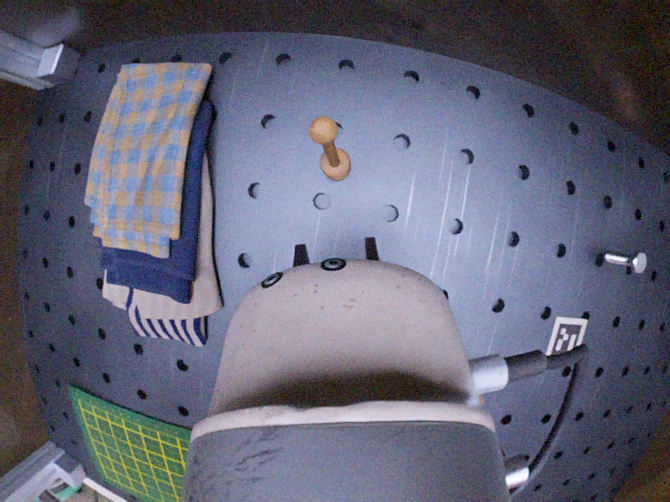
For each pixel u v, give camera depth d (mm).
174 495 284
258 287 96
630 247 219
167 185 208
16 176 253
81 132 248
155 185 211
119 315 263
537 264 230
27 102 236
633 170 211
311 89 230
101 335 273
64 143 251
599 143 213
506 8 134
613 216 218
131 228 226
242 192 242
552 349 235
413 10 167
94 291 263
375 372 64
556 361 79
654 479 188
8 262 258
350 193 236
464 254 234
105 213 228
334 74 227
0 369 234
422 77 222
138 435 276
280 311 82
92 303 265
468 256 234
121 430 278
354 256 240
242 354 77
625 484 241
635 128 195
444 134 226
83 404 281
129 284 245
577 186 220
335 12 187
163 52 234
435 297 89
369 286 84
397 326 75
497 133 222
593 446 242
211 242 242
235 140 238
